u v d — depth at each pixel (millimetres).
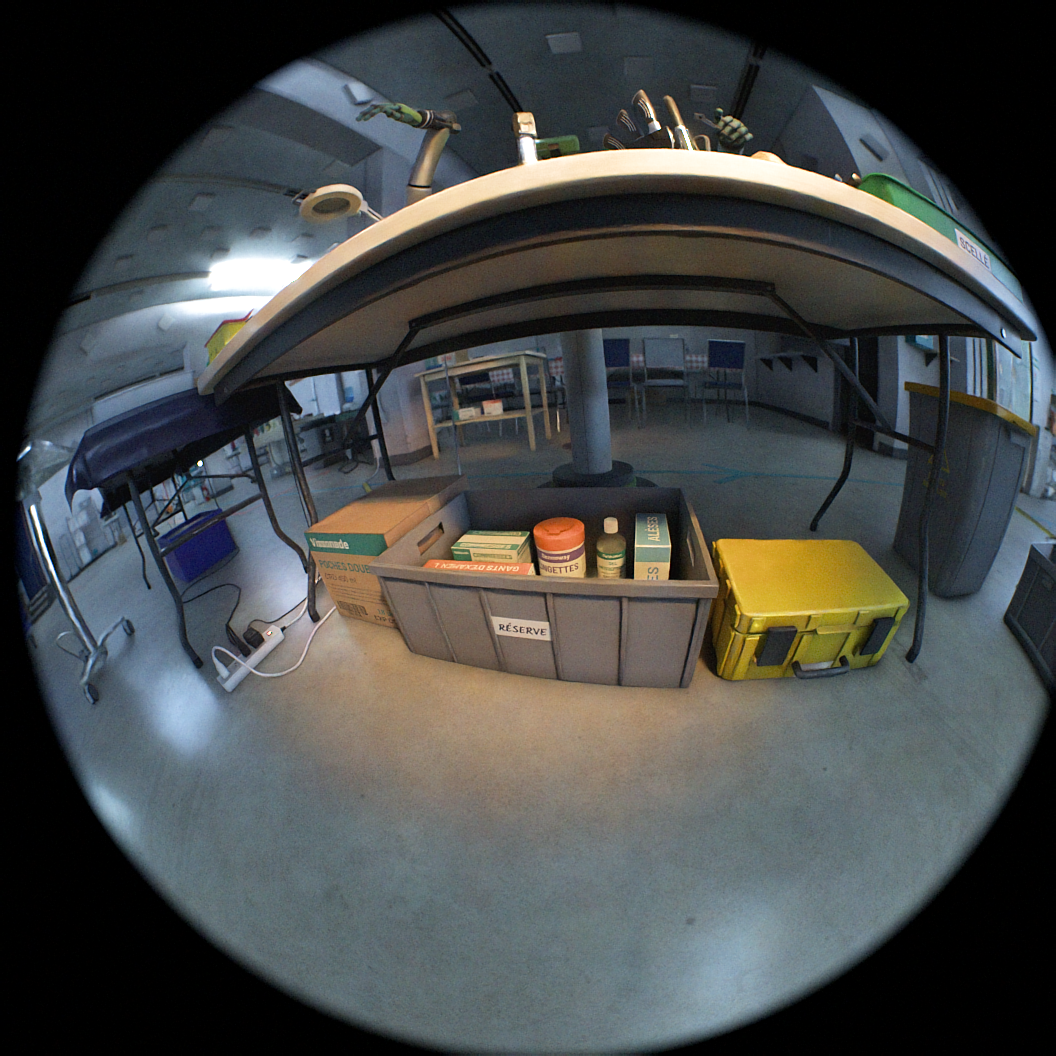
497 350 5918
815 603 398
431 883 223
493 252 264
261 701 473
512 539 763
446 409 6754
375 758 402
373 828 286
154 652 521
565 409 5485
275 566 1092
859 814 177
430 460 2606
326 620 752
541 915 189
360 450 4095
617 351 2583
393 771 384
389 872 227
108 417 216
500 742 442
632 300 680
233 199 1054
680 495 721
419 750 425
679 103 1082
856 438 2417
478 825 312
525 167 183
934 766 147
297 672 569
